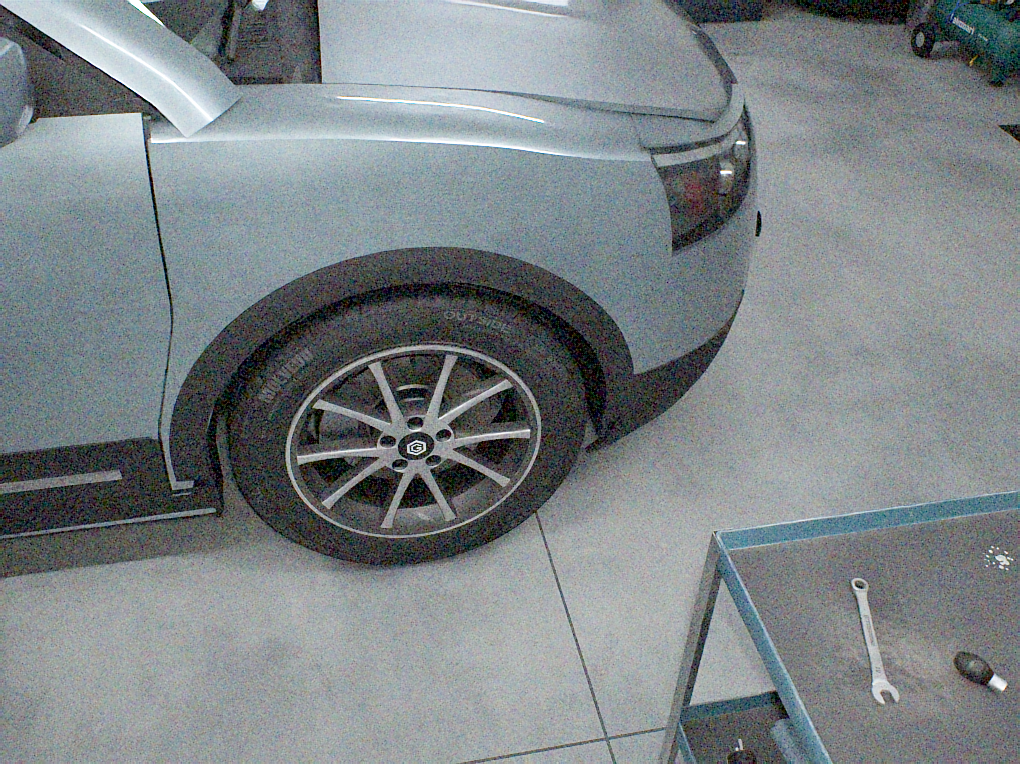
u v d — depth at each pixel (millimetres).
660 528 2238
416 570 2118
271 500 1903
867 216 3407
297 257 1591
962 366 2755
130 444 1771
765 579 1060
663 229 1763
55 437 1726
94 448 1759
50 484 1794
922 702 948
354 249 1604
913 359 2772
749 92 4222
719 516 2274
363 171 1533
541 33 1896
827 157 3757
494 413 2528
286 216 1545
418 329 1728
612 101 1727
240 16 1673
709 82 1986
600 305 1806
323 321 1705
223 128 1471
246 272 1587
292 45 1744
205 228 1527
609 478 2358
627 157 1655
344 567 2118
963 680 969
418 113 1556
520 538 2200
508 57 1772
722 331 2118
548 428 1945
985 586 1063
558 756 1793
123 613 2004
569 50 1865
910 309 2968
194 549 2142
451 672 1923
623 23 2057
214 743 1789
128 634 1965
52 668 1899
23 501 1812
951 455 2465
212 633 1974
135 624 1984
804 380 2680
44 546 2134
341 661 1934
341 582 2086
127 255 1525
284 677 1901
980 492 2365
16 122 1256
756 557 1084
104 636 1960
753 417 2552
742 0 4825
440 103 1588
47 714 1822
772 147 3808
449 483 2126
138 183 1467
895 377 2705
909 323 2910
